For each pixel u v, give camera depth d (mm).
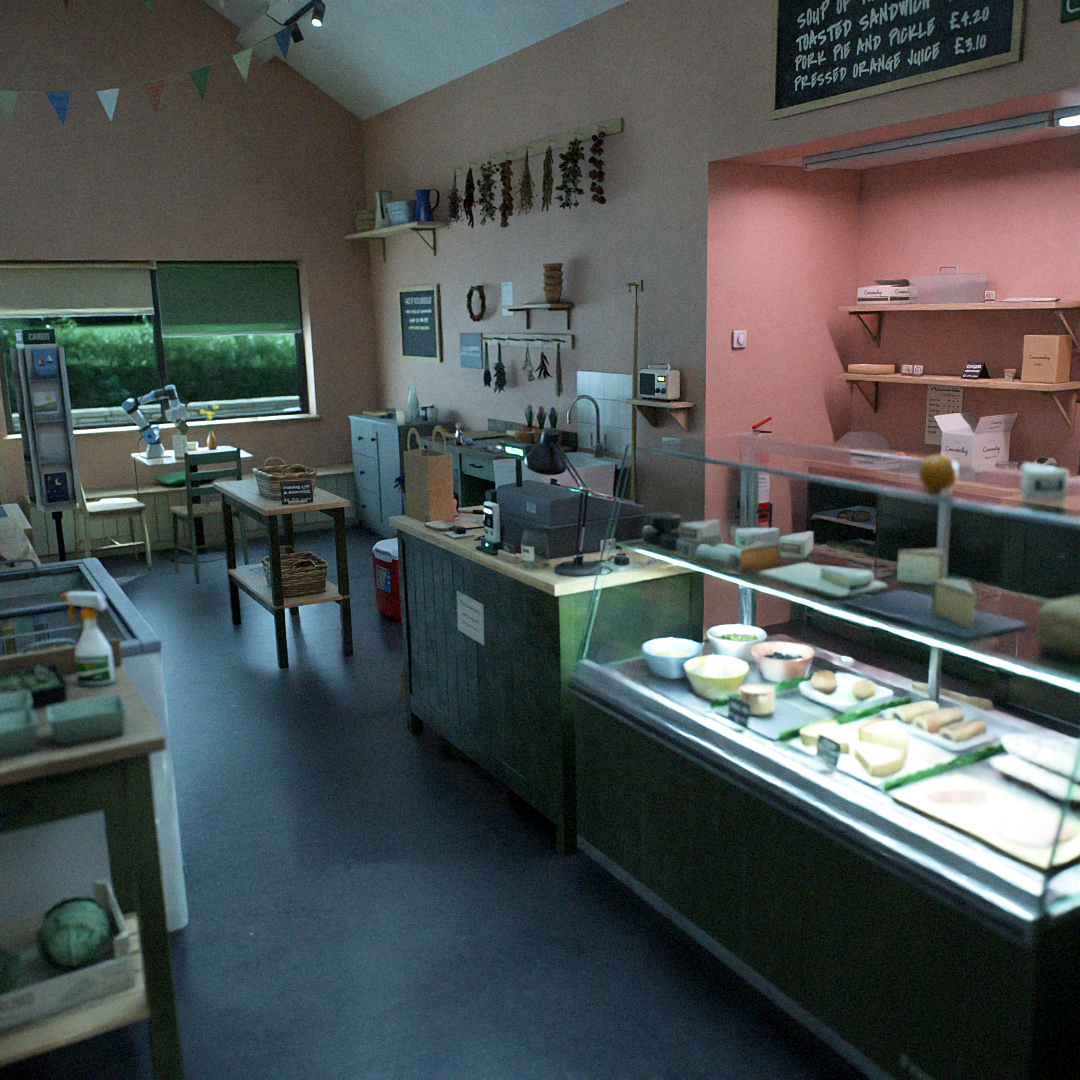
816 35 4340
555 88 6082
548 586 3188
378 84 7785
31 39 7367
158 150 7883
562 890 3186
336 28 7252
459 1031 2578
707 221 5086
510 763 3645
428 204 7471
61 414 6415
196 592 6721
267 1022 2629
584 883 3221
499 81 6619
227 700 4825
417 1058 2489
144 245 7946
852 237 5558
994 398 4997
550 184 6066
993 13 3649
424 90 7513
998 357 4951
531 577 3274
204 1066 2482
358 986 2759
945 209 5100
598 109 5744
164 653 5521
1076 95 3602
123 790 2233
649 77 5331
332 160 8527
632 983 2743
